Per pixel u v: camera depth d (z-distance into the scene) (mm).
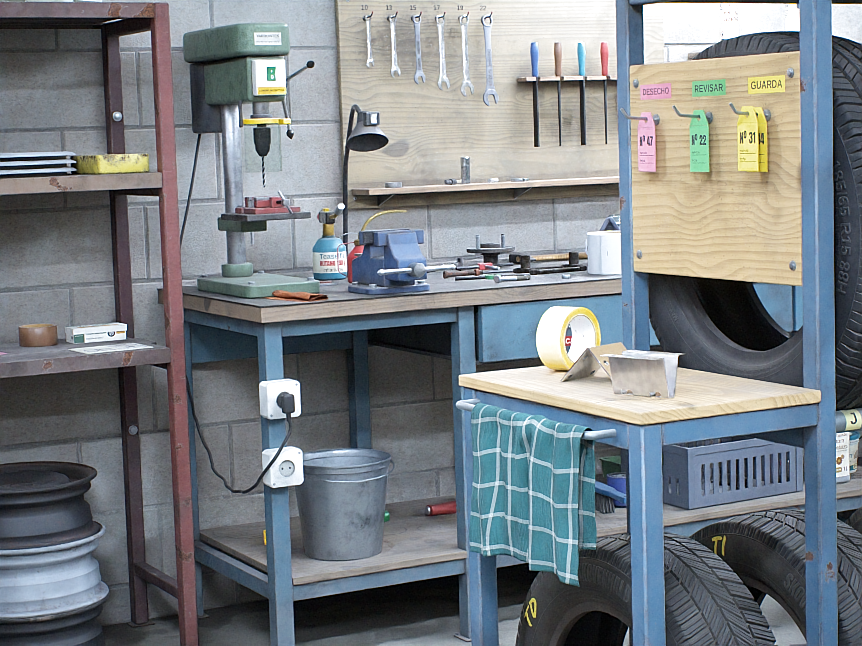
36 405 4631
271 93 4367
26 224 4584
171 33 4729
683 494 4886
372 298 4281
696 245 2854
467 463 2920
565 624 2890
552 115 5274
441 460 5211
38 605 4262
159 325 4773
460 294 4396
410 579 4431
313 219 4962
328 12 4936
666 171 2909
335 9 4945
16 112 4551
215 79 4546
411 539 4639
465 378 2894
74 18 4421
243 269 4615
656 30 5425
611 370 2639
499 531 2737
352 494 4394
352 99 4965
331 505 4396
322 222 4856
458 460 4488
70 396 4672
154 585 4821
